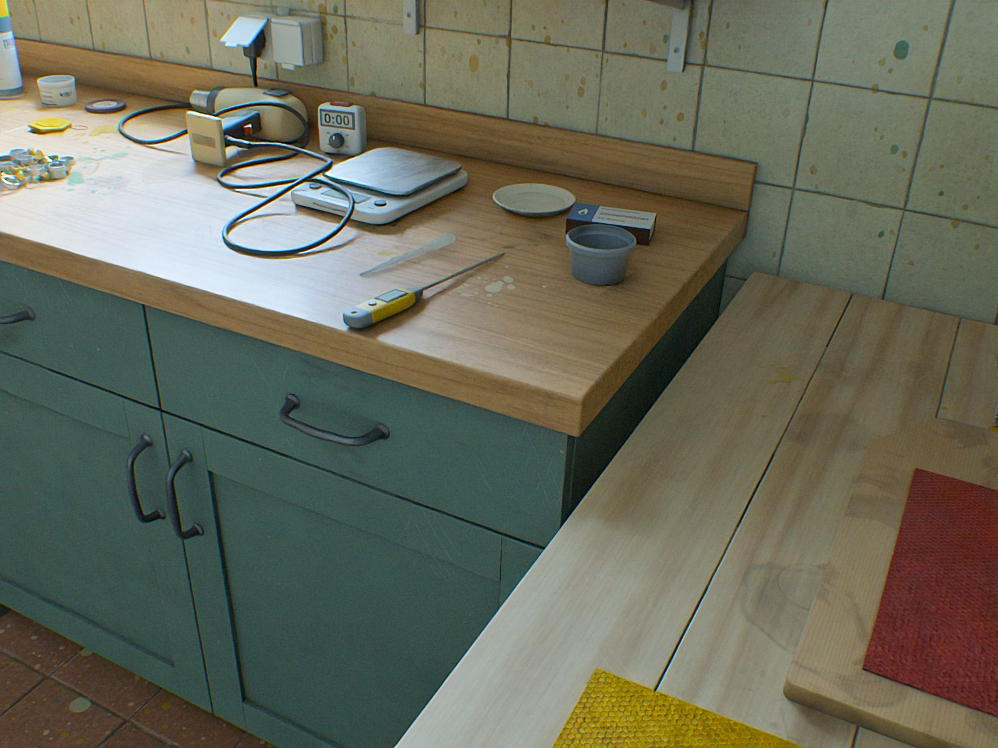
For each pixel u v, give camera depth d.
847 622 0.779
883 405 1.107
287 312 1.087
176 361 1.250
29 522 1.635
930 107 1.257
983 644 0.758
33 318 1.355
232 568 1.407
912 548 0.858
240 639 1.480
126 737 1.662
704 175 1.416
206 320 1.149
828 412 1.091
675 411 1.083
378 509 1.190
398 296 1.089
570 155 1.502
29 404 1.475
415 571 1.220
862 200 1.350
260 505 1.311
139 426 1.350
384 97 1.643
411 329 1.061
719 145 1.411
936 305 1.363
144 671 1.655
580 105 1.485
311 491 1.235
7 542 1.705
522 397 0.977
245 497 1.319
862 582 0.820
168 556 1.459
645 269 1.220
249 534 1.351
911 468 0.969
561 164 1.516
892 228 1.347
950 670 0.734
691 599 0.823
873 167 1.323
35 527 1.633
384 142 1.648
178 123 1.714
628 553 0.872
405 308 1.093
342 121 1.541
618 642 0.778
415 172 1.412
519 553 1.110
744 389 1.129
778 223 1.420
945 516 0.899
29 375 1.427
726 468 0.991
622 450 1.013
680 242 1.301
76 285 1.281
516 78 1.515
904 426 1.070
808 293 1.365
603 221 1.292
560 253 1.256
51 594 1.711
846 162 1.337
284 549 1.328
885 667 0.735
